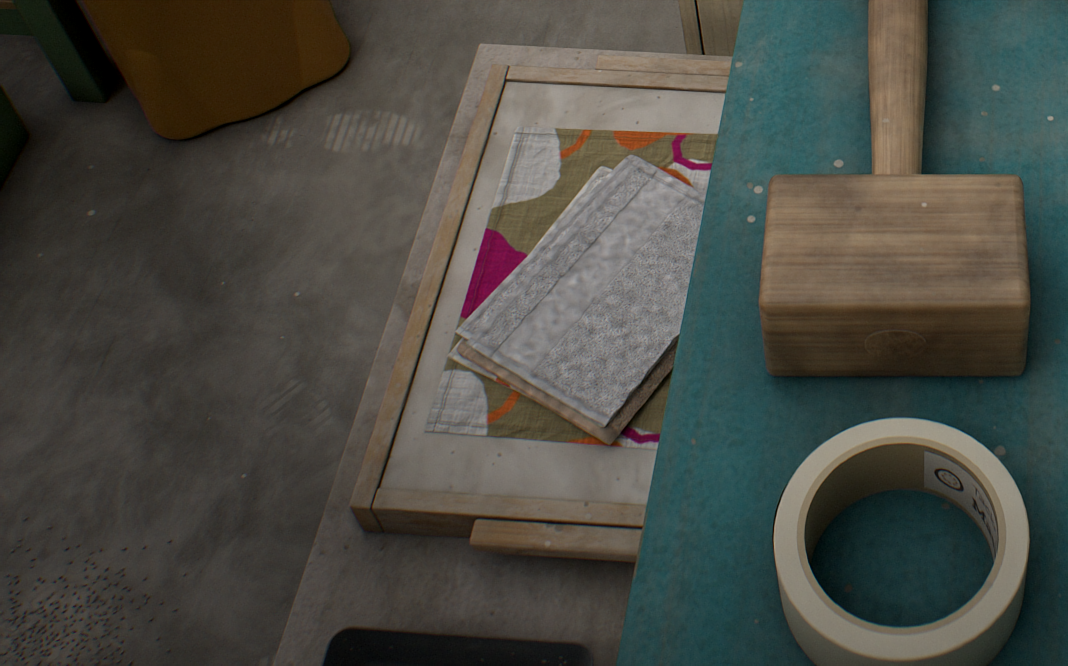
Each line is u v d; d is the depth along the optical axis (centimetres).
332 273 235.9
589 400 130.6
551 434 131.1
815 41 85.9
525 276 139.0
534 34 267.2
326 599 126.3
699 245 77.2
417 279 146.0
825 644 61.2
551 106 154.2
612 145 150.9
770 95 83.4
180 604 202.9
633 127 152.5
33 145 251.7
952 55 85.2
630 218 142.6
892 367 71.1
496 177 148.6
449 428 131.5
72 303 232.5
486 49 164.5
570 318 135.8
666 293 137.4
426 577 127.4
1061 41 85.9
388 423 131.4
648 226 142.0
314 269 236.3
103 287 234.3
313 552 128.8
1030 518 68.0
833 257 69.6
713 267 76.4
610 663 122.9
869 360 70.7
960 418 71.1
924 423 66.5
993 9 87.5
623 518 126.0
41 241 239.6
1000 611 61.2
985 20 86.9
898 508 68.3
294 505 211.8
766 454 69.9
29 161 249.6
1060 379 72.4
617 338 134.5
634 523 125.7
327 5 259.8
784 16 87.1
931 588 65.9
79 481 214.0
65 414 220.6
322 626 124.8
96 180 247.2
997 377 72.4
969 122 82.2
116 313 231.3
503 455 130.0
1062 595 65.7
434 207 151.4
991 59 85.1
